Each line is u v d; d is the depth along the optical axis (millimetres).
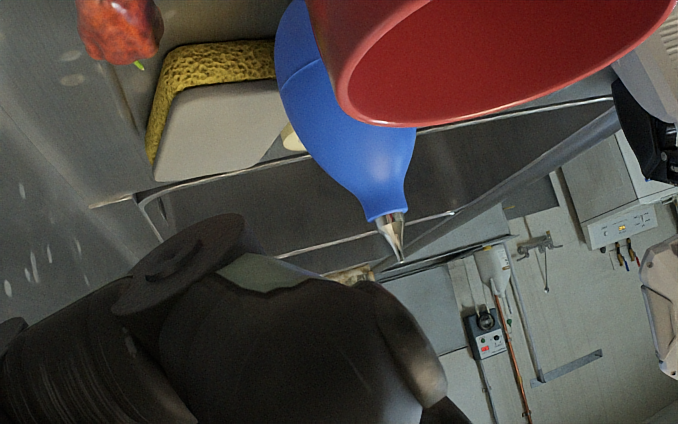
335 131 211
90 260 389
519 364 3453
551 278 3618
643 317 3702
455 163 1047
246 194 997
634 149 491
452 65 152
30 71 222
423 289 3342
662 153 453
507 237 2941
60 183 345
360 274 1704
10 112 248
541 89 146
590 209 3476
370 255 1588
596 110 631
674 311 355
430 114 146
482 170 955
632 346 3637
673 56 328
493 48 151
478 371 3395
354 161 214
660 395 3605
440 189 1066
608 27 129
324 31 104
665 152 449
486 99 150
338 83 106
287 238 995
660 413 3517
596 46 134
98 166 359
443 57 152
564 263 3660
